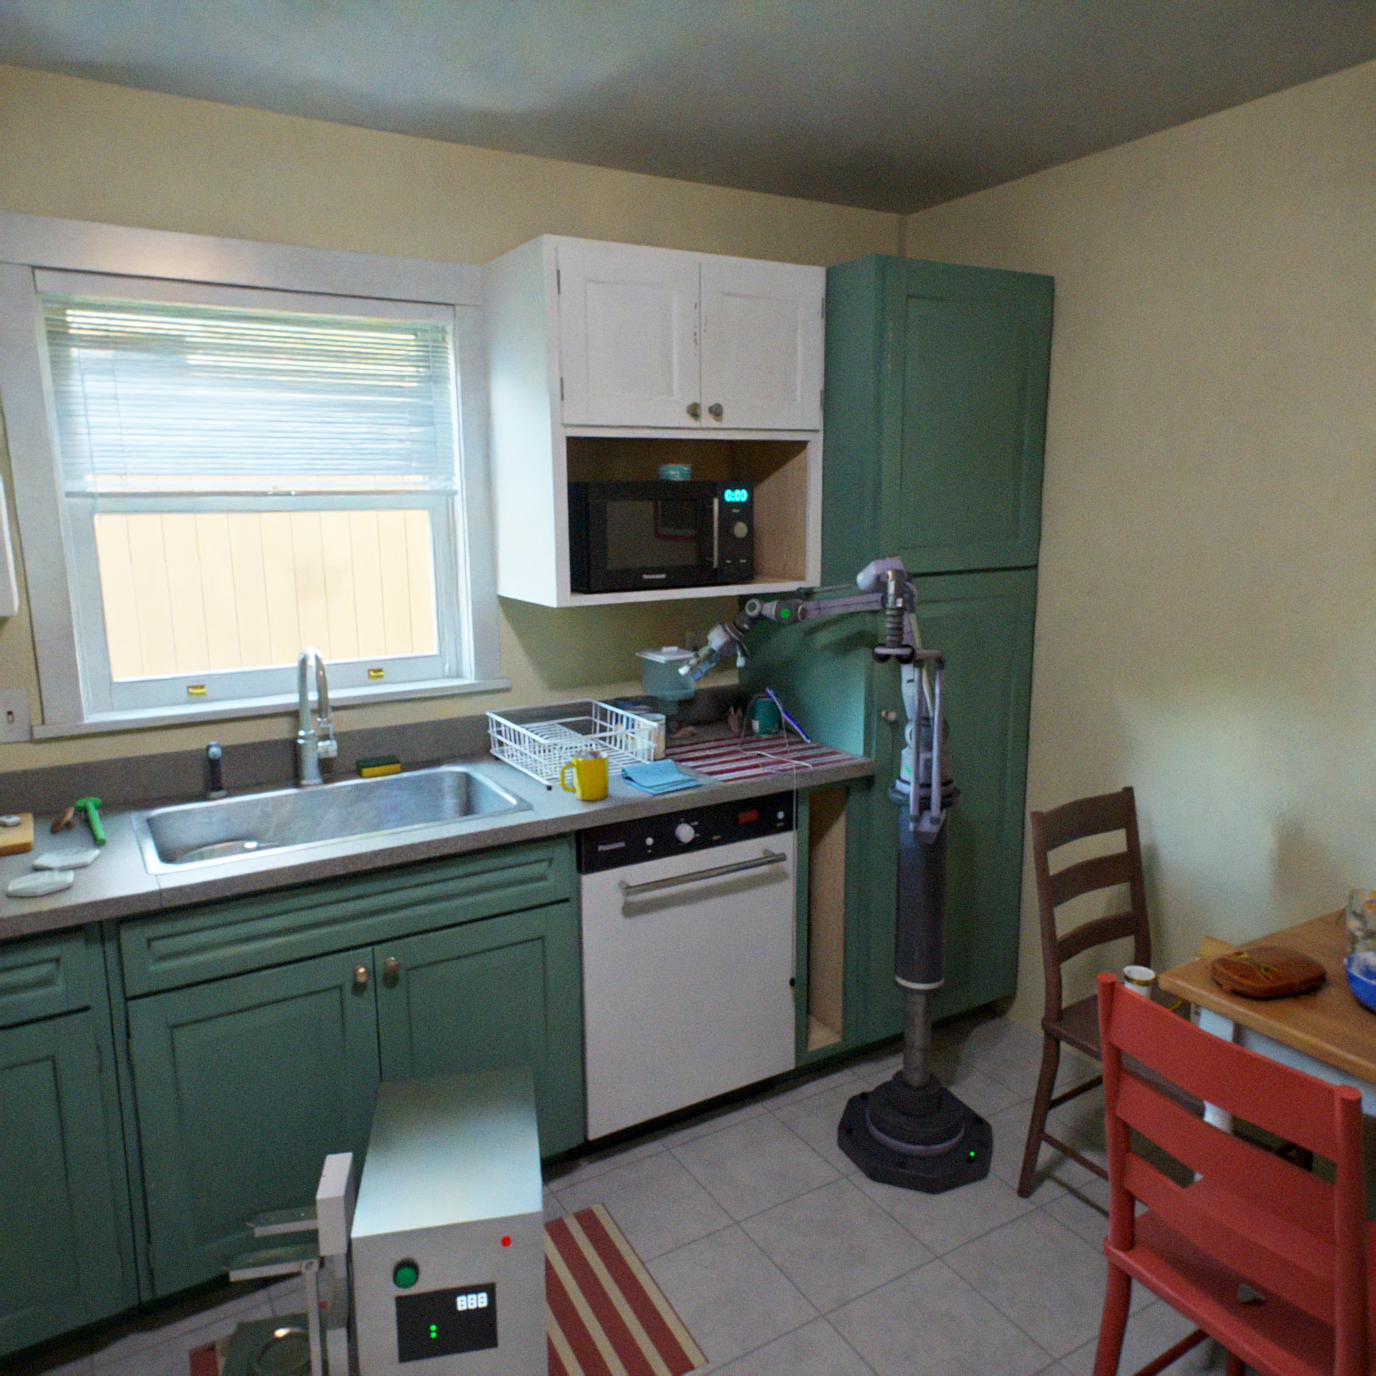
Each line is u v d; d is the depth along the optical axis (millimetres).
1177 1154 1474
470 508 2687
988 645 2884
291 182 2384
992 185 2952
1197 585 2561
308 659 2439
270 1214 1873
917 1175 2449
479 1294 1638
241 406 2408
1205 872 2622
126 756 2393
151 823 2293
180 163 2272
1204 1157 1434
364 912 2108
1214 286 2455
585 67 2097
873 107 2333
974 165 2765
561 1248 2284
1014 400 2790
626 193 2788
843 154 2656
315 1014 2089
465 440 2654
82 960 1863
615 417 2411
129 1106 1959
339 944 2091
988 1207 2405
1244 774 2509
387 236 2503
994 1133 2674
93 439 2265
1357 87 2169
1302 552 2344
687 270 2446
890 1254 2261
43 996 1842
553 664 2890
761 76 2150
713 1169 2540
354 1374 1905
